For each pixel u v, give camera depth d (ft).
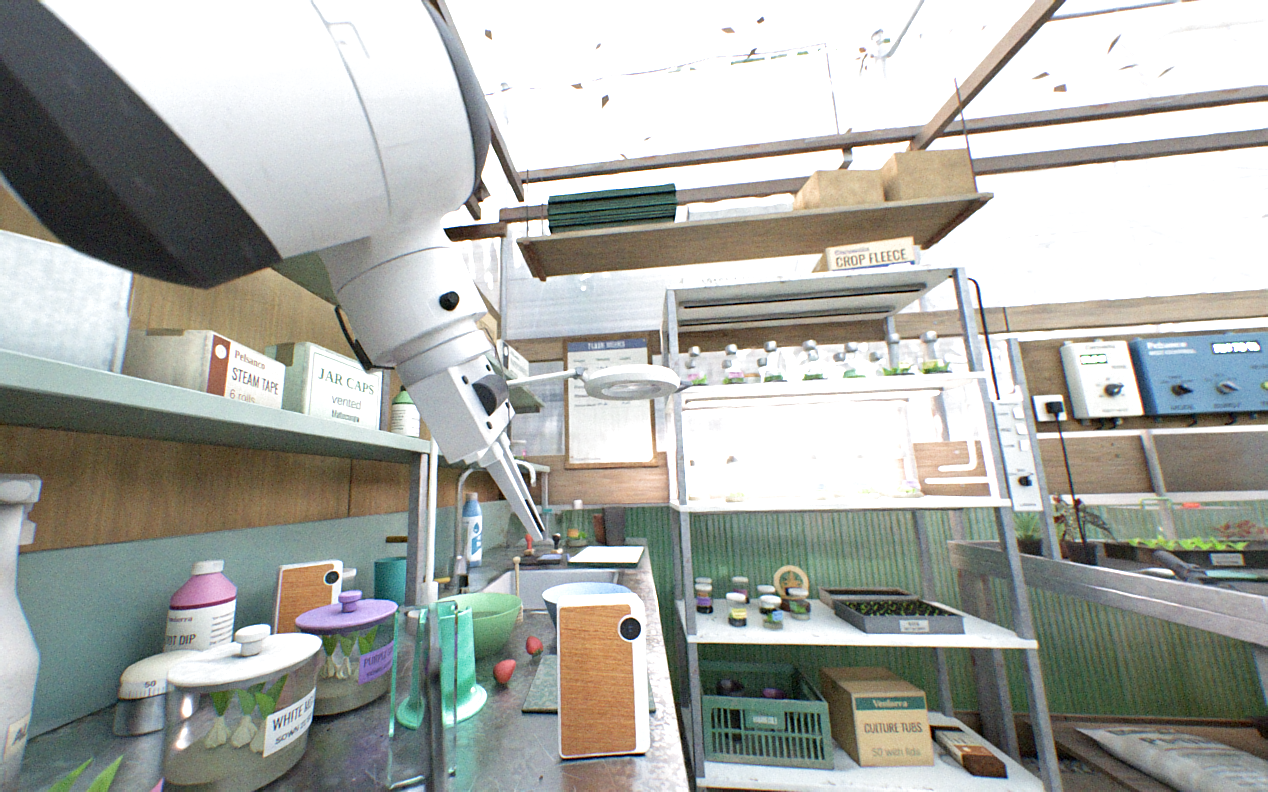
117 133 0.412
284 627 1.901
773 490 6.001
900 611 4.572
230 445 1.996
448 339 0.901
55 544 1.528
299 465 2.650
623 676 1.188
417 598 2.522
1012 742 4.958
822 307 5.678
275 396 1.793
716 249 5.991
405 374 0.912
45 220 0.448
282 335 2.564
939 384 4.733
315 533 2.499
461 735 1.275
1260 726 4.488
